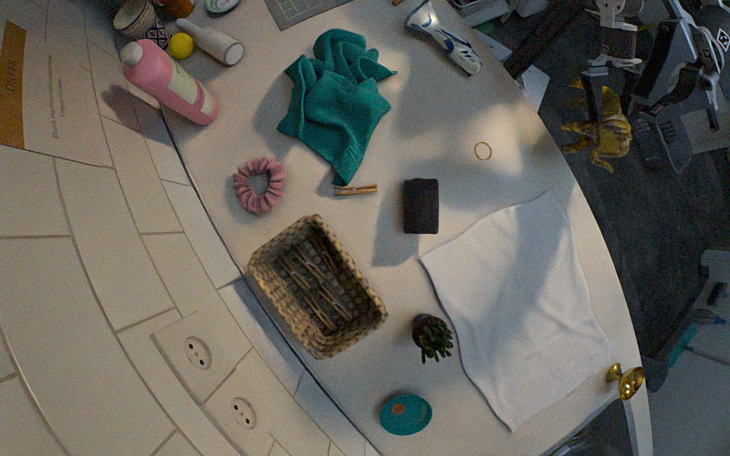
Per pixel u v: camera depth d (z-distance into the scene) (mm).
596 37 1415
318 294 472
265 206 453
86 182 221
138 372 175
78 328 142
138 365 180
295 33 488
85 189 216
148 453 130
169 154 446
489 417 468
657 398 1016
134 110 382
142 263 259
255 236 477
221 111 483
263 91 484
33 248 129
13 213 118
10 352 77
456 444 466
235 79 485
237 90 484
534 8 1281
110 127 299
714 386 704
